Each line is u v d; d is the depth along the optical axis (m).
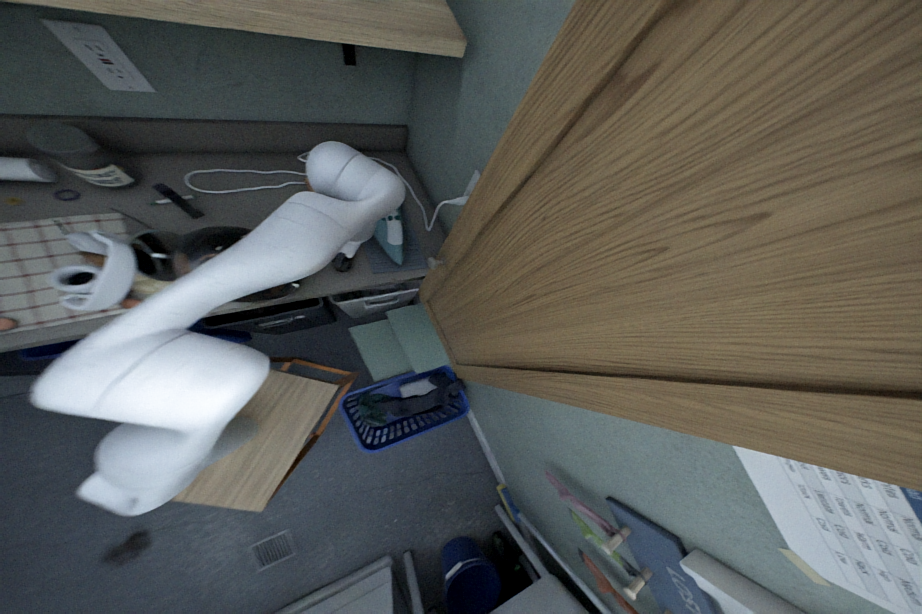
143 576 1.083
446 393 1.361
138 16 0.293
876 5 0.092
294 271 0.256
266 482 0.677
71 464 1.096
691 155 0.149
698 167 0.149
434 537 1.412
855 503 0.248
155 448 0.251
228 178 0.679
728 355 0.172
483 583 1.299
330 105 0.656
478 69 0.449
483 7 0.392
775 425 0.158
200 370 0.195
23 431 1.078
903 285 0.108
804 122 0.113
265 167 0.712
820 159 0.114
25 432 1.079
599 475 0.615
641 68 0.154
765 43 0.114
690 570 0.411
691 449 0.379
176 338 0.203
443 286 0.630
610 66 0.160
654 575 0.551
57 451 1.093
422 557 1.376
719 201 0.147
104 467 0.266
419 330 1.142
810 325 0.135
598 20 0.156
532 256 0.304
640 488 0.508
